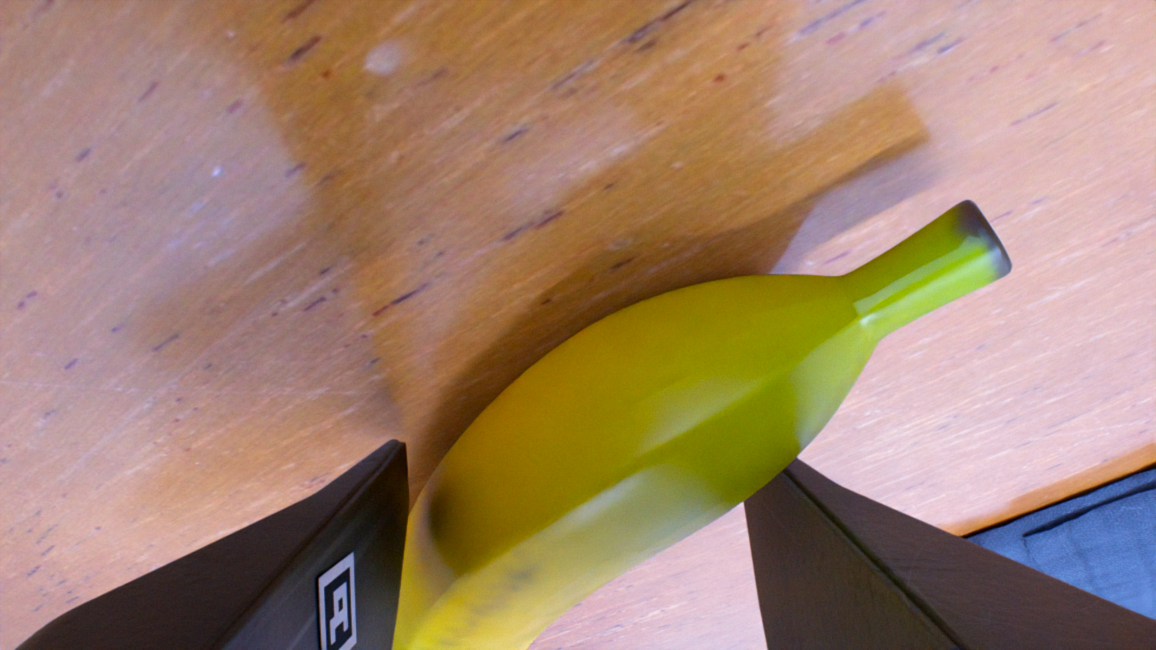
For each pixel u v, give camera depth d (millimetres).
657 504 102
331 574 93
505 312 116
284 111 87
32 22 74
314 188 95
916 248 94
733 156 97
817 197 104
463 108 89
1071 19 85
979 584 75
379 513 114
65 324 109
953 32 86
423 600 131
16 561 168
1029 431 160
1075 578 203
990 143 99
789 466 114
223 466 142
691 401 96
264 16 78
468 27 81
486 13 80
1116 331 135
